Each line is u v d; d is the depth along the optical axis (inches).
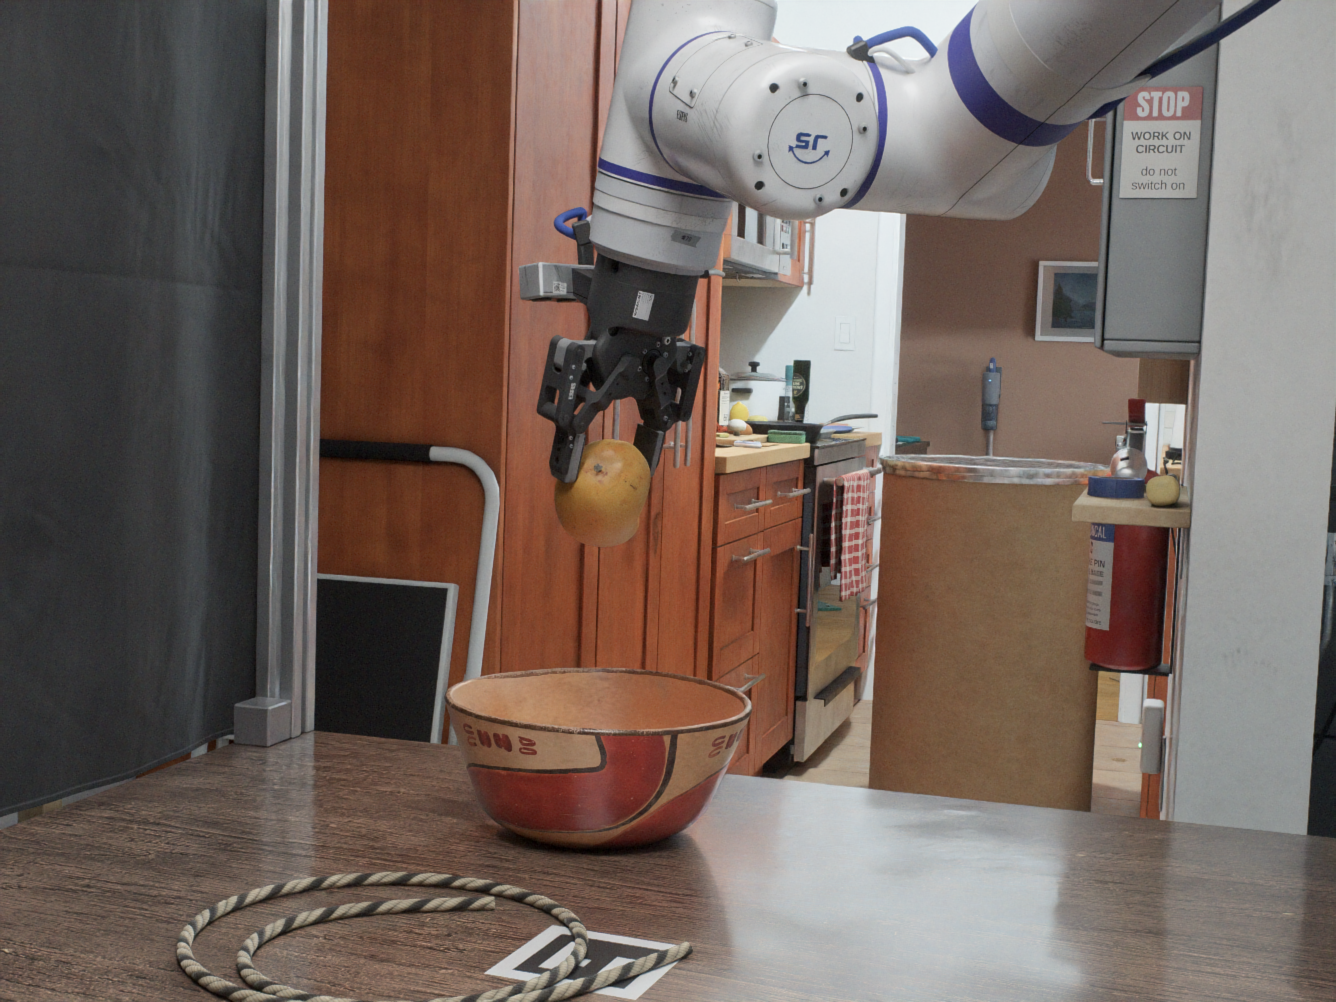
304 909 41.92
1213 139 65.84
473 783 48.77
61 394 50.40
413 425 100.71
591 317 47.31
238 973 37.43
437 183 99.23
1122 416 335.49
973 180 42.60
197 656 58.30
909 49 221.87
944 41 41.55
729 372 231.59
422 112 99.19
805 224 226.09
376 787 54.11
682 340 50.15
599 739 45.50
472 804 52.45
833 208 40.49
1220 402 62.41
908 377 346.75
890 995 37.53
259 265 60.89
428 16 98.67
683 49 42.97
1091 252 335.00
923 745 160.62
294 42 58.65
